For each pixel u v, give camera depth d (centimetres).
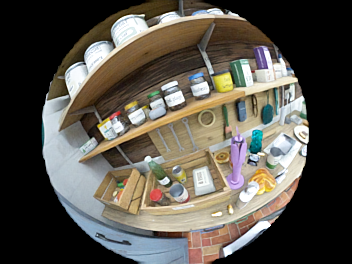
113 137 38.5
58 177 22.3
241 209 23.4
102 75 25.2
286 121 39.5
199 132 56.6
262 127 55.9
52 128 26.0
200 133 57.0
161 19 17.5
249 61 34.4
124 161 72.5
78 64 20.2
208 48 34.4
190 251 42.9
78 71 21.5
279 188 18.4
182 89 46.5
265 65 20.7
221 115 51.2
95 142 49.4
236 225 51.9
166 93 47.5
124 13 12.8
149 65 40.2
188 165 55.6
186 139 59.0
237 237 38.5
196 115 51.6
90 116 52.3
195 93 31.5
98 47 18.0
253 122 52.5
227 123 50.5
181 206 28.0
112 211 41.6
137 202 42.6
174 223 29.7
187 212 33.3
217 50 34.4
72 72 19.3
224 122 53.2
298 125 29.3
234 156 26.2
